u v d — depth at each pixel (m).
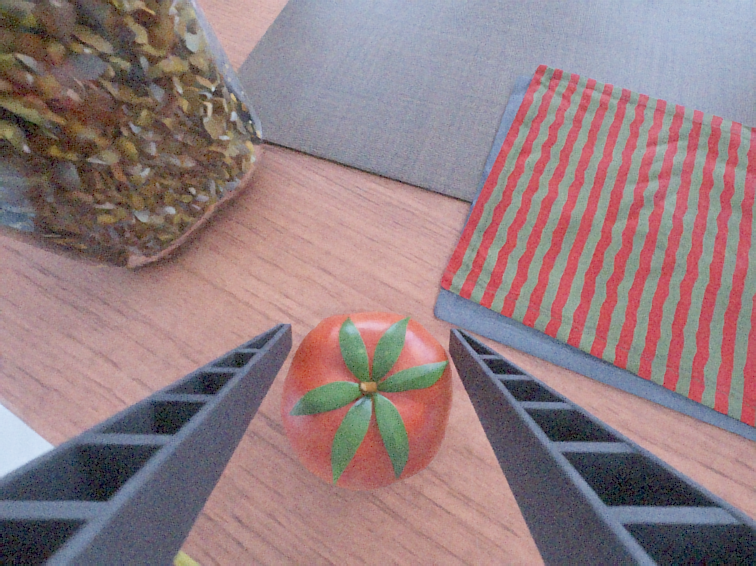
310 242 0.144
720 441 0.115
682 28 0.190
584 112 0.165
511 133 0.160
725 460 0.113
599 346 0.125
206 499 0.051
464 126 0.165
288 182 0.156
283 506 0.109
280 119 0.168
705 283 0.133
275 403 0.121
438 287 0.136
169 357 0.127
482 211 0.145
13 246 0.145
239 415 0.063
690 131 0.160
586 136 0.159
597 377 0.122
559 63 0.181
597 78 0.176
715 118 0.163
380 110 0.169
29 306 0.135
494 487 0.111
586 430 0.054
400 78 0.177
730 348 0.124
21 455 0.782
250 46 0.190
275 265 0.141
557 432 0.058
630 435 0.116
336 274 0.139
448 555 0.104
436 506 0.109
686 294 0.132
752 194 0.147
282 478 0.112
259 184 0.156
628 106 0.166
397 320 0.095
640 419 0.118
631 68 0.179
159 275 0.139
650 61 0.181
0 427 0.804
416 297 0.135
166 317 0.133
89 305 0.135
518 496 0.053
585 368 0.123
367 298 0.135
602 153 0.156
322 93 0.174
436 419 0.084
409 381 0.083
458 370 0.092
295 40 0.189
